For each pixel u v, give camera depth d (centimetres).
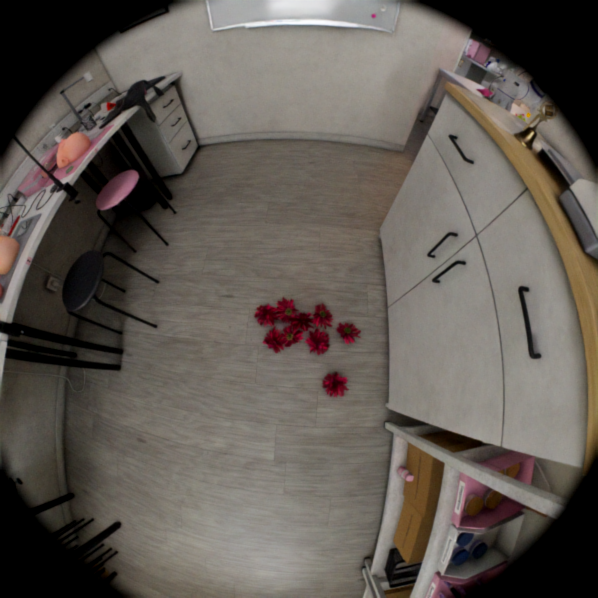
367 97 109.5
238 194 133.8
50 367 84.3
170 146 114.4
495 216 33.1
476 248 40.7
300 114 131.0
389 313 98.0
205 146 156.0
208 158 149.3
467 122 33.8
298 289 112.5
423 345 65.3
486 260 37.5
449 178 47.7
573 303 16.6
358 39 68.1
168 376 99.6
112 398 94.9
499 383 31.4
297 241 121.2
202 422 93.2
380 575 54.7
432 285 61.7
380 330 105.7
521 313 27.7
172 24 50.5
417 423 91.4
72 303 63.4
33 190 49.6
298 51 80.8
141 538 68.5
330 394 94.4
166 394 96.9
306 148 149.6
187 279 115.4
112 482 79.1
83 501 71.4
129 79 79.7
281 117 134.3
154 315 109.3
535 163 22.1
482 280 39.1
